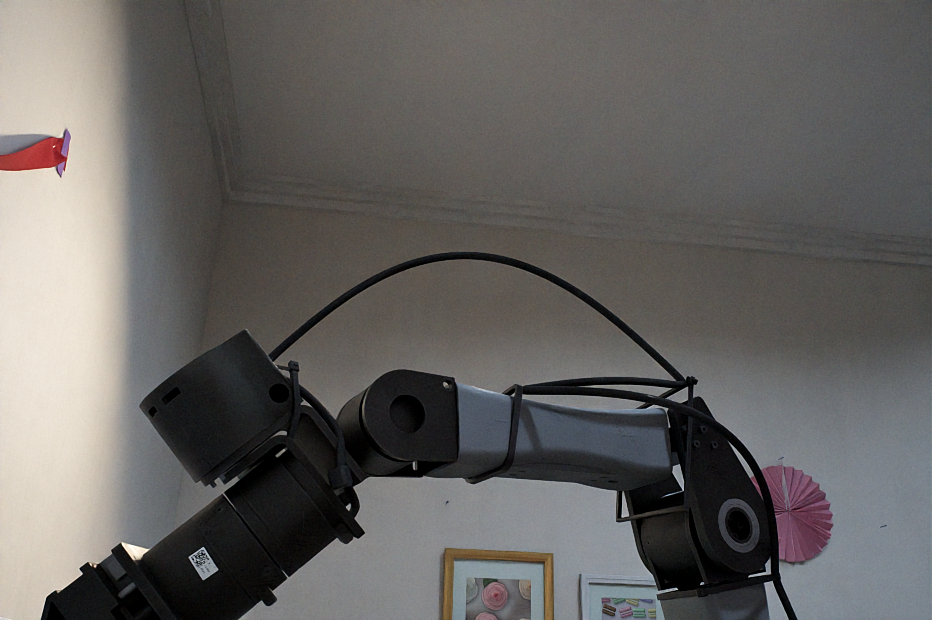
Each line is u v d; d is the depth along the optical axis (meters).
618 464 0.614
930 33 2.298
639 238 3.160
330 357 2.839
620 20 2.281
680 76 2.478
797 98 2.554
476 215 3.097
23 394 1.285
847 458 2.962
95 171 1.543
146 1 1.790
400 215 3.054
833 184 2.965
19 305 1.242
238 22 2.322
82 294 1.526
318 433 0.535
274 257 2.948
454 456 0.560
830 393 3.048
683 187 3.005
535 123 2.694
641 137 2.747
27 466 1.326
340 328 2.883
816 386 3.051
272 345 2.827
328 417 0.546
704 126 2.688
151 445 2.180
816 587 2.773
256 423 0.508
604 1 2.221
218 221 2.932
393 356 2.871
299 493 0.503
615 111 2.630
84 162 1.478
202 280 2.717
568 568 2.686
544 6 2.242
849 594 2.780
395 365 2.860
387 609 2.565
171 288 2.266
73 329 1.492
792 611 0.626
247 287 2.892
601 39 2.348
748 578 0.663
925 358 3.158
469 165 2.913
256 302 2.876
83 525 1.647
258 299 2.881
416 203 3.055
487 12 2.267
